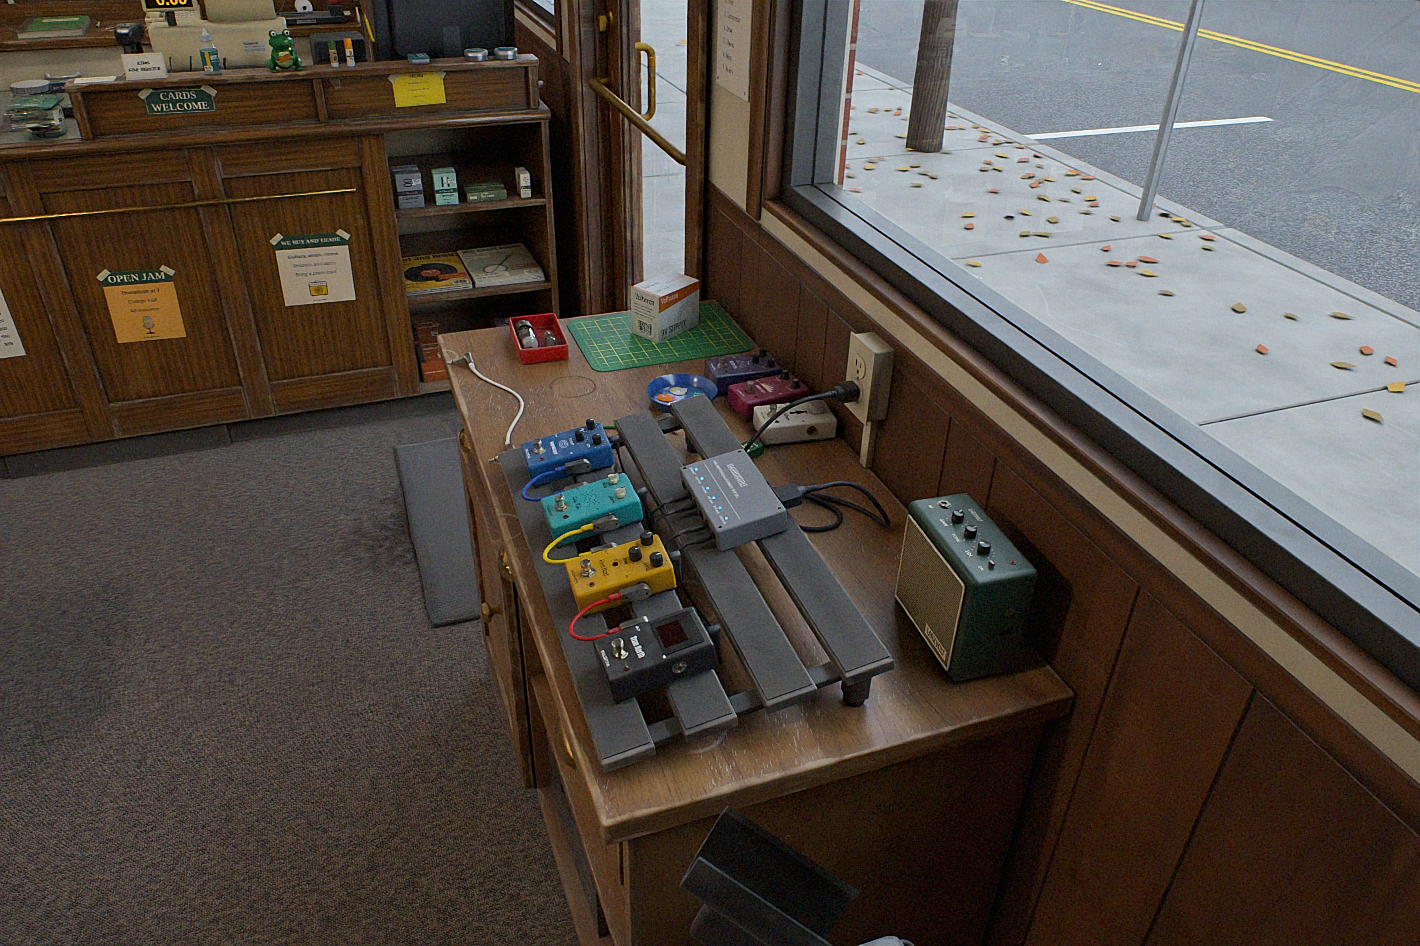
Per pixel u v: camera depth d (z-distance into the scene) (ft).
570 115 9.660
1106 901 3.812
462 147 11.049
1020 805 4.168
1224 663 3.054
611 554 3.963
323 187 9.047
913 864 4.121
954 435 4.263
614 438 4.685
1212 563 3.035
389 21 8.958
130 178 8.447
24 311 8.731
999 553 3.644
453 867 6.116
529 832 6.338
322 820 6.376
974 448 4.138
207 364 9.504
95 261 8.721
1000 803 4.106
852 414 5.127
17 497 9.225
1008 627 3.677
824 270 5.145
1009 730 3.737
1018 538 3.955
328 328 9.721
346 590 8.238
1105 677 3.597
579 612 3.768
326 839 6.259
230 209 8.877
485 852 6.209
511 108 9.227
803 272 5.368
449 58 8.963
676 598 3.908
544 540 4.291
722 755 3.480
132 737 6.900
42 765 6.680
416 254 10.818
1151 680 3.373
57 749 6.796
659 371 5.833
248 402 9.780
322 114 8.652
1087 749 3.777
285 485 9.477
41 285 8.630
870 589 4.240
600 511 4.198
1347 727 2.673
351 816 6.406
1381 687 2.581
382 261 9.521
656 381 5.595
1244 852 3.105
